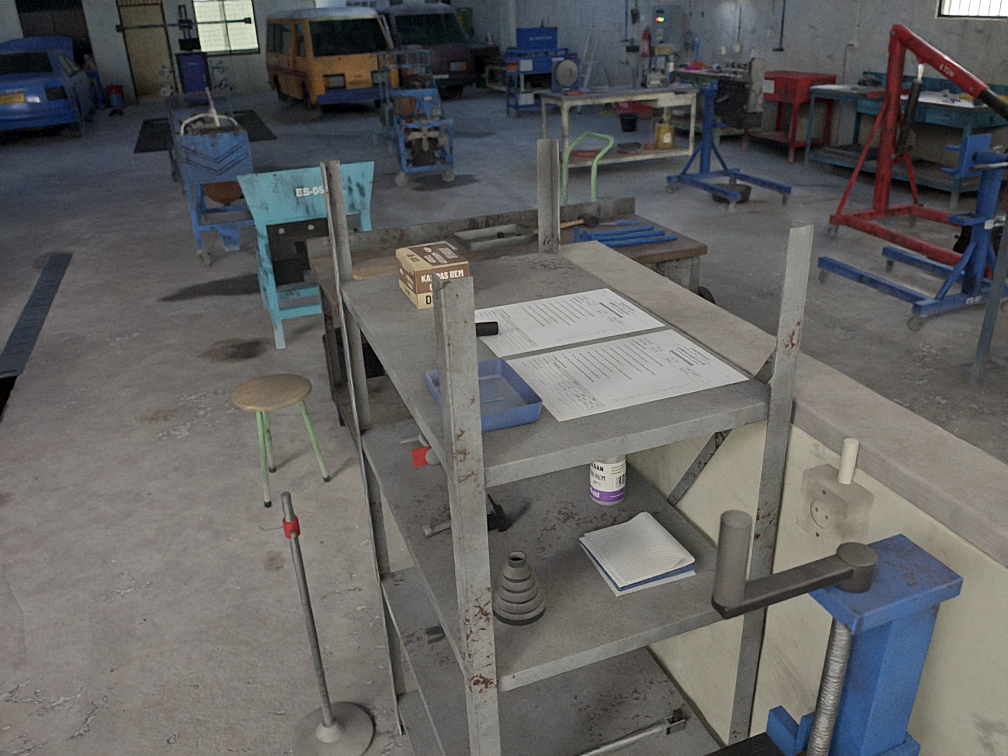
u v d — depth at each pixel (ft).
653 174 28.159
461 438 3.018
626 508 4.775
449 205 25.050
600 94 26.760
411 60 48.791
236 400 9.864
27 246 22.783
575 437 3.323
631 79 42.153
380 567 6.325
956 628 2.960
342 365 12.404
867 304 15.994
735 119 22.839
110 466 11.377
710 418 3.449
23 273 20.330
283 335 15.000
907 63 25.734
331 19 43.761
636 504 4.808
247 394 10.005
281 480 10.877
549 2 49.522
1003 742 2.838
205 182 19.193
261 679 7.642
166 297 18.082
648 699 5.115
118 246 22.303
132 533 9.880
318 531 9.788
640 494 4.902
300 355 14.751
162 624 8.379
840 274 16.478
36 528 10.020
